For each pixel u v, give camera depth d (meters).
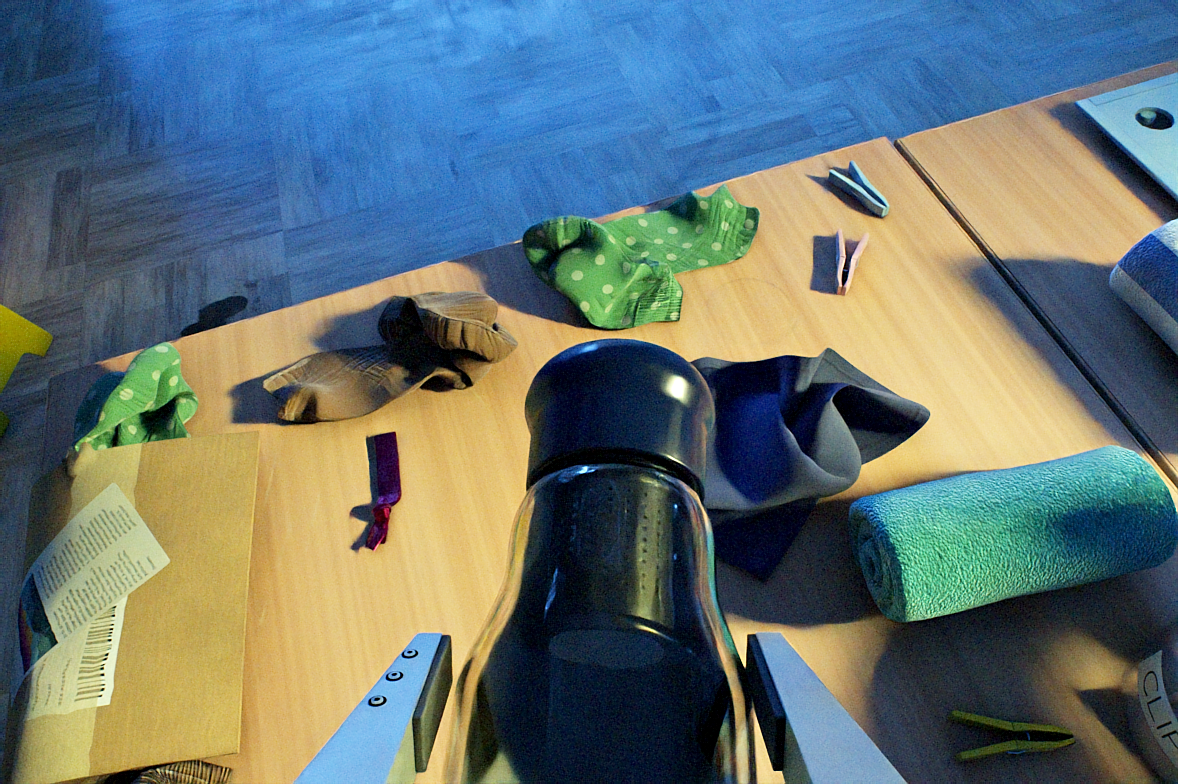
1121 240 0.646
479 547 0.542
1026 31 2.068
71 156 2.088
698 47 2.136
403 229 1.839
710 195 0.676
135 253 1.866
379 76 2.176
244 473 0.559
